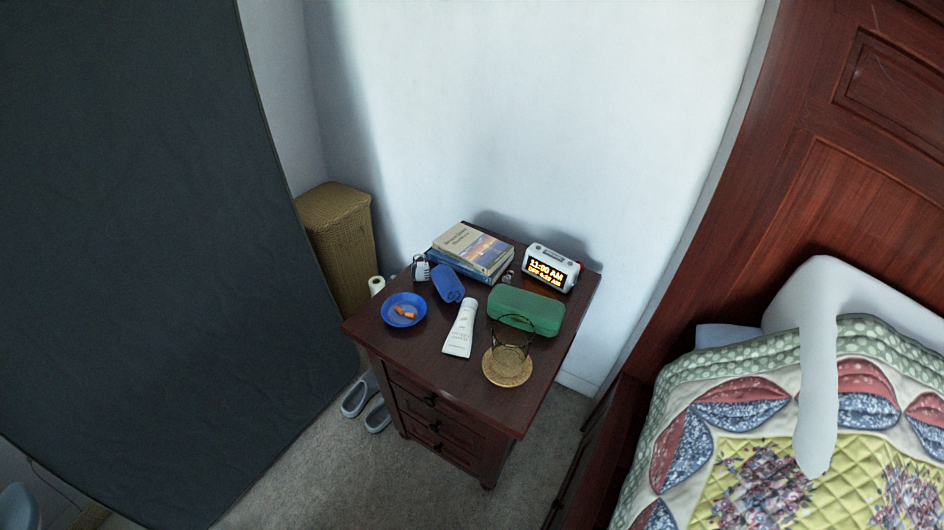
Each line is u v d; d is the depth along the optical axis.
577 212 0.902
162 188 0.559
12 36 0.192
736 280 0.602
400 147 1.098
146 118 0.485
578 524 0.599
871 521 0.182
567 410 1.261
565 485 0.902
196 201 0.639
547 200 0.931
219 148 0.655
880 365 0.279
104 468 0.472
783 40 0.341
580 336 1.158
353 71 1.007
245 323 0.826
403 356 0.655
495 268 0.825
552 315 0.690
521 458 1.110
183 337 0.666
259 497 0.894
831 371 0.321
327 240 1.132
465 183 1.046
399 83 0.950
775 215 0.495
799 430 0.314
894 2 0.208
